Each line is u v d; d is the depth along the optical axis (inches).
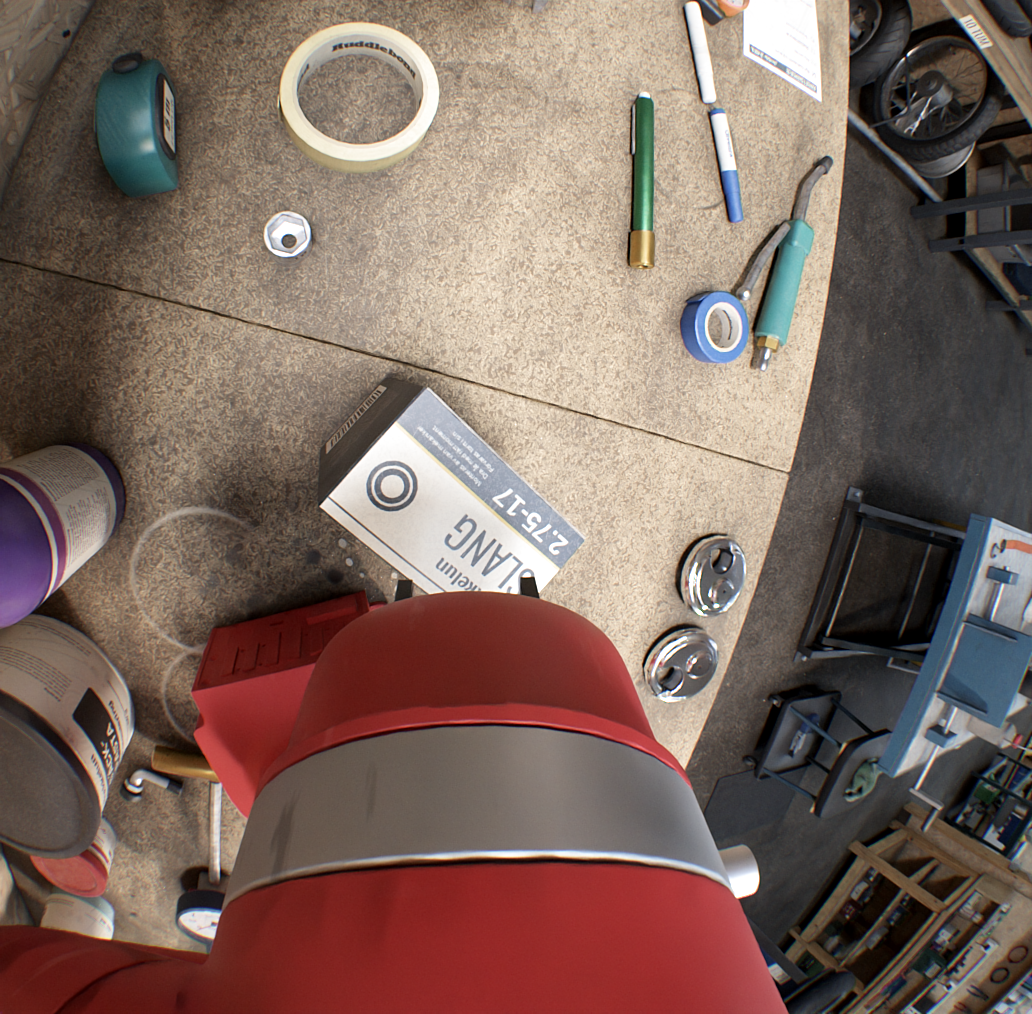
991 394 85.21
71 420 10.33
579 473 14.83
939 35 46.89
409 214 12.55
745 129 15.66
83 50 9.07
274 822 2.12
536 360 14.06
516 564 8.61
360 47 11.27
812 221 17.02
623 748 2.56
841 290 64.85
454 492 8.14
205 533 11.71
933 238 72.92
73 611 10.62
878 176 66.48
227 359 11.52
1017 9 26.02
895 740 39.42
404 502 7.90
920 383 73.95
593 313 14.46
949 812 122.95
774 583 65.90
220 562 11.89
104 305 10.35
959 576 39.13
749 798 71.70
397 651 3.80
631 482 15.44
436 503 8.06
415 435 7.85
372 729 2.51
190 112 10.43
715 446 16.36
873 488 71.64
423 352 13.06
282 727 9.82
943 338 75.83
